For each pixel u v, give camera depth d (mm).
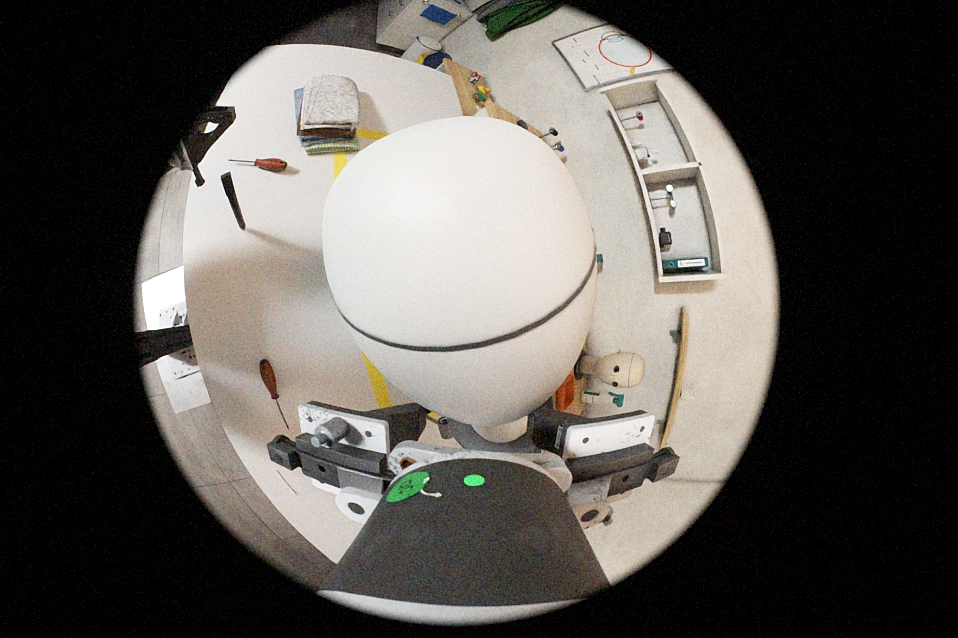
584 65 634
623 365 798
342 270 76
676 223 652
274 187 338
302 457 70
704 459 542
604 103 690
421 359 76
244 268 312
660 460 56
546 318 69
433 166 59
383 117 487
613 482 59
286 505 294
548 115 937
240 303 307
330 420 75
